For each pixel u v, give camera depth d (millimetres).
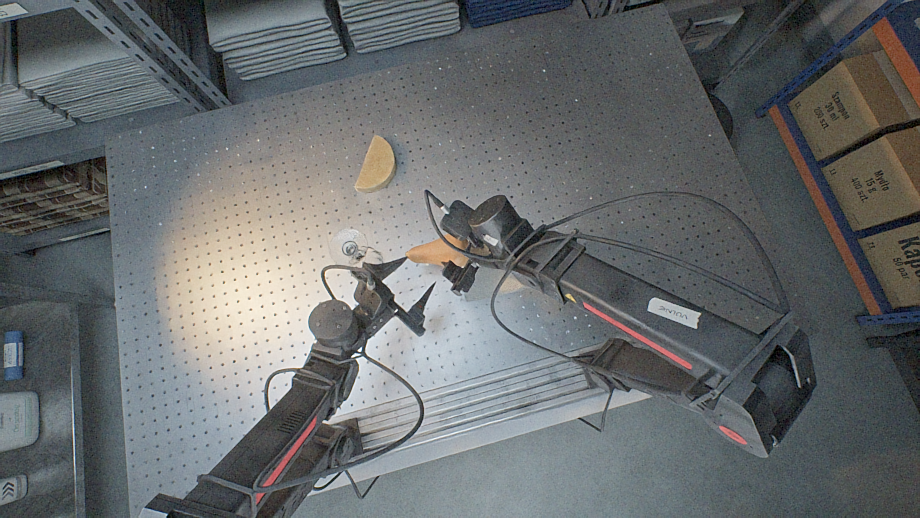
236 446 382
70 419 1252
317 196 830
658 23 917
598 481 1372
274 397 739
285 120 872
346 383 522
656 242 797
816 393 1428
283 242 808
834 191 1490
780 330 296
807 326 755
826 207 1489
